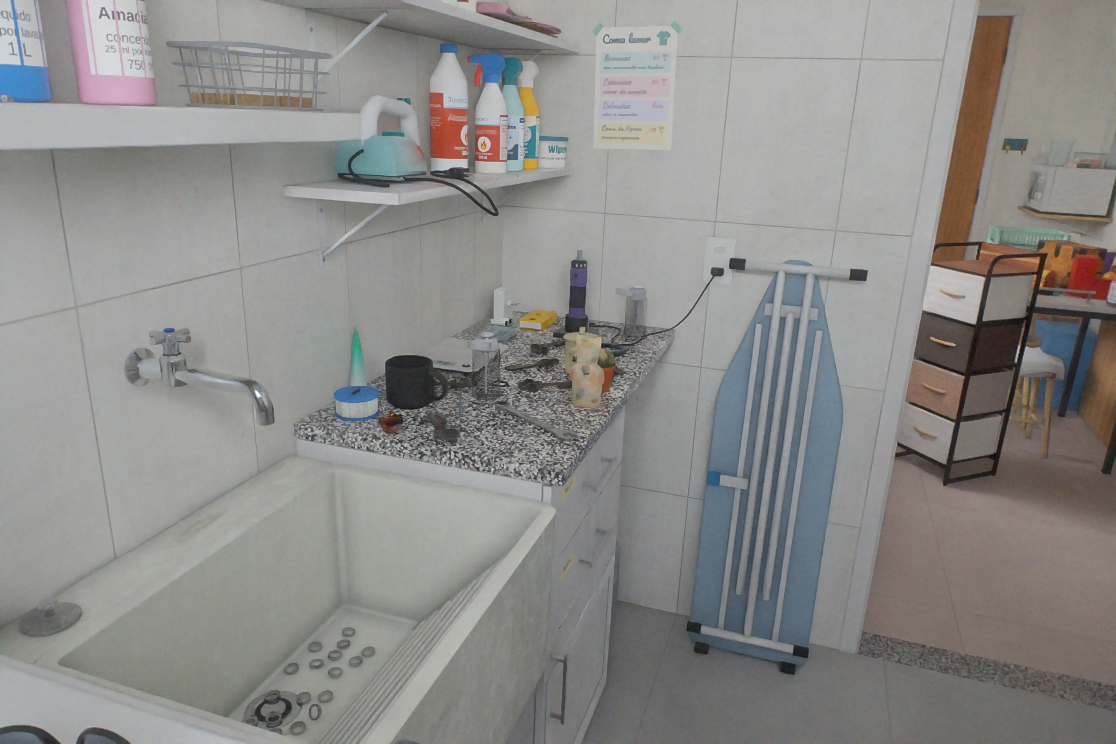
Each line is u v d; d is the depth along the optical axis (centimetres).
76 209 96.1
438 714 89.9
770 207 201.3
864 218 195.0
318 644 134.2
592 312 224.9
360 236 156.5
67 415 98.8
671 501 233.9
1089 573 275.9
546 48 192.0
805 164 195.8
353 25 144.9
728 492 217.4
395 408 152.5
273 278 133.0
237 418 129.1
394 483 134.5
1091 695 215.7
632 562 244.1
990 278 311.2
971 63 484.2
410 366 157.4
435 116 163.4
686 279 213.5
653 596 245.2
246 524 118.2
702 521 221.6
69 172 94.6
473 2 151.3
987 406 337.8
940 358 335.7
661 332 212.0
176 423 116.4
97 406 102.8
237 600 116.5
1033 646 235.4
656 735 195.7
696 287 213.3
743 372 210.1
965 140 496.9
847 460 213.6
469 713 100.2
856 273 191.5
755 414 211.2
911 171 188.8
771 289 203.9
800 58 189.5
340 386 156.9
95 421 102.9
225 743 63.3
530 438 140.8
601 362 163.1
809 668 222.1
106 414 104.3
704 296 213.3
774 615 219.8
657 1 195.9
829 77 188.6
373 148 138.5
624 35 200.6
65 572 101.6
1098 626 246.2
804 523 212.4
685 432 226.3
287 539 126.5
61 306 95.9
